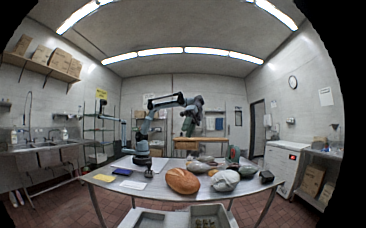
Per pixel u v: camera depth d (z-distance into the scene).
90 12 0.829
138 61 3.197
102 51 2.333
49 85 1.287
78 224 0.704
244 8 0.698
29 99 0.817
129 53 2.539
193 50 2.476
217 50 2.324
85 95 2.514
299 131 1.115
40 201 0.608
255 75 2.838
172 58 3.072
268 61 1.888
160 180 0.621
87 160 2.606
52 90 1.403
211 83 3.928
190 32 1.856
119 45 2.240
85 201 1.262
